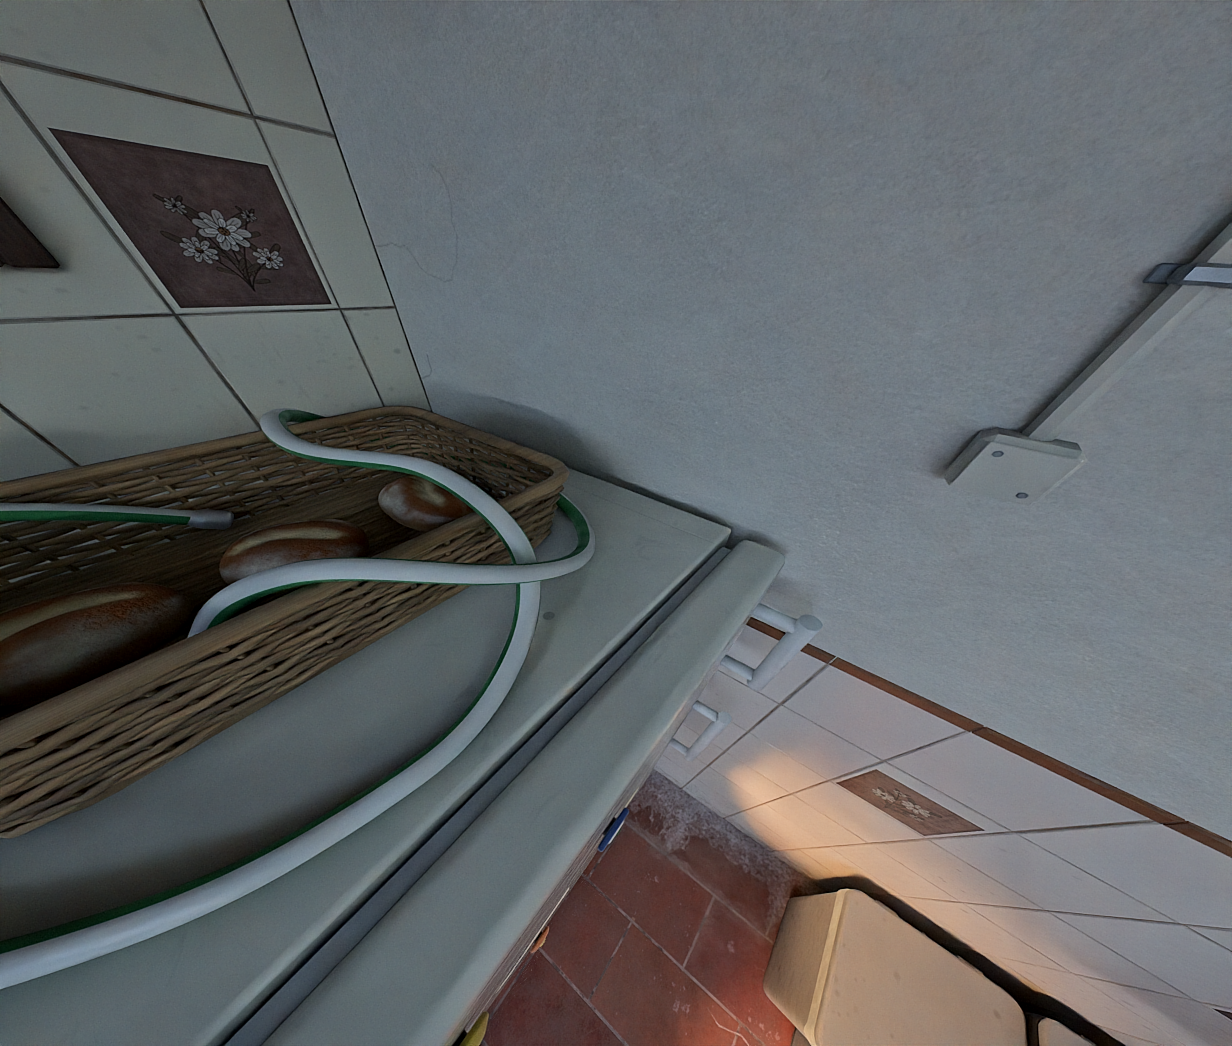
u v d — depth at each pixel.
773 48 0.209
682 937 1.006
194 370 0.424
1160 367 0.202
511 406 0.533
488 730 0.219
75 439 0.386
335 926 0.161
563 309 0.388
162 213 0.357
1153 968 0.501
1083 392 0.211
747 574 0.351
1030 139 0.183
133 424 0.410
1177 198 0.171
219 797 0.186
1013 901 0.589
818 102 0.212
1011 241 0.204
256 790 0.189
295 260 0.440
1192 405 0.204
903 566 0.352
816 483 0.350
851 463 0.322
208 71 0.337
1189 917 0.416
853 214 0.231
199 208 0.371
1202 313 0.185
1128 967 0.529
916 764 0.518
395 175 0.403
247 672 0.195
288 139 0.391
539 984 0.926
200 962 0.144
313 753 0.204
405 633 0.271
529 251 0.369
